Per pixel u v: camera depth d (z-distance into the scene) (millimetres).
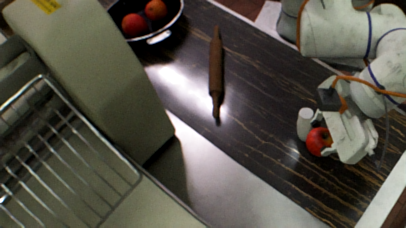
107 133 541
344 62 1181
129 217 520
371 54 634
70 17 392
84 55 427
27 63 383
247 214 714
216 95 794
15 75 372
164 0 908
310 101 887
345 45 601
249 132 801
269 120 830
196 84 825
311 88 908
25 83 396
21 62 413
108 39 454
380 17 608
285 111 854
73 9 396
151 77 799
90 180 524
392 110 942
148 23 874
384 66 561
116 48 474
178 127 761
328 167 812
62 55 394
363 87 584
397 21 609
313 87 911
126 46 490
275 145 803
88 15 412
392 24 602
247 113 823
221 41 911
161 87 794
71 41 400
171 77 815
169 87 800
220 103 817
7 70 400
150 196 547
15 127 440
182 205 554
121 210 520
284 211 739
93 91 464
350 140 626
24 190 473
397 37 572
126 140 591
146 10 827
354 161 641
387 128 571
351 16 589
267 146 796
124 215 518
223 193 720
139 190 545
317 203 764
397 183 843
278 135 817
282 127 830
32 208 466
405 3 2388
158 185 557
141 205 535
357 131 617
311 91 903
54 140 538
